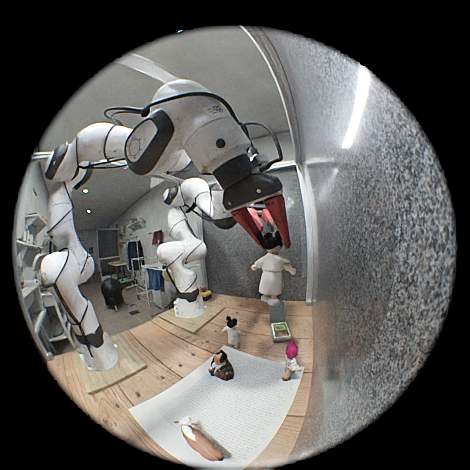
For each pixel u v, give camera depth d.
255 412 0.145
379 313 0.057
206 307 0.720
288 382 0.224
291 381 0.225
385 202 0.053
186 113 0.108
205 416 0.133
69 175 0.140
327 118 0.095
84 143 0.100
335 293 0.206
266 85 0.585
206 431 0.086
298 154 0.523
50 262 0.097
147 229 2.884
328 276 0.279
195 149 0.138
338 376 0.085
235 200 0.203
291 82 0.123
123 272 4.127
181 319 0.591
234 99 0.794
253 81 0.548
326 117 0.096
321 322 0.297
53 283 0.094
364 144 0.053
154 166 0.156
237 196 0.195
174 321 0.567
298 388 0.193
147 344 0.384
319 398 0.098
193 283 0.637
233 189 0.190
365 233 0.095
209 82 0.542
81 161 0.154
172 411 0.129
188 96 0.091
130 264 2.680
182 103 0.097
